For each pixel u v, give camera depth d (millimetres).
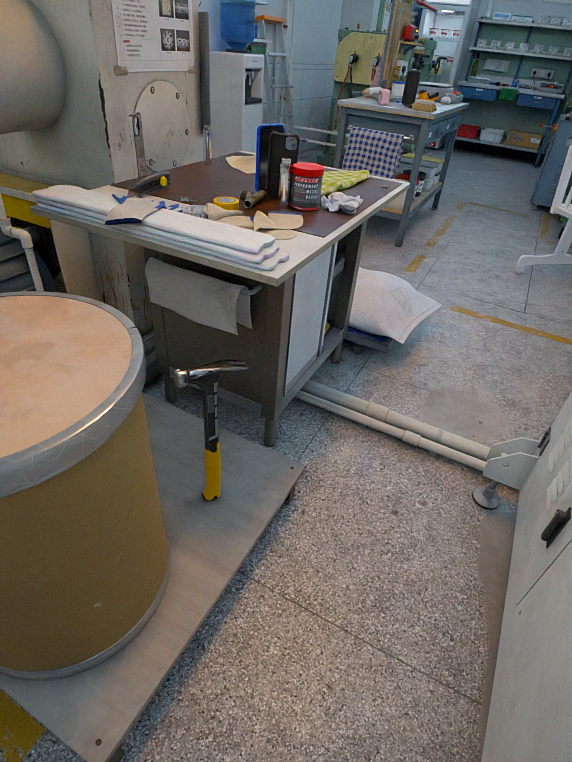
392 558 1149
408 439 1454
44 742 793
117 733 714
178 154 1402
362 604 1048
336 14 4922
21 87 1036
